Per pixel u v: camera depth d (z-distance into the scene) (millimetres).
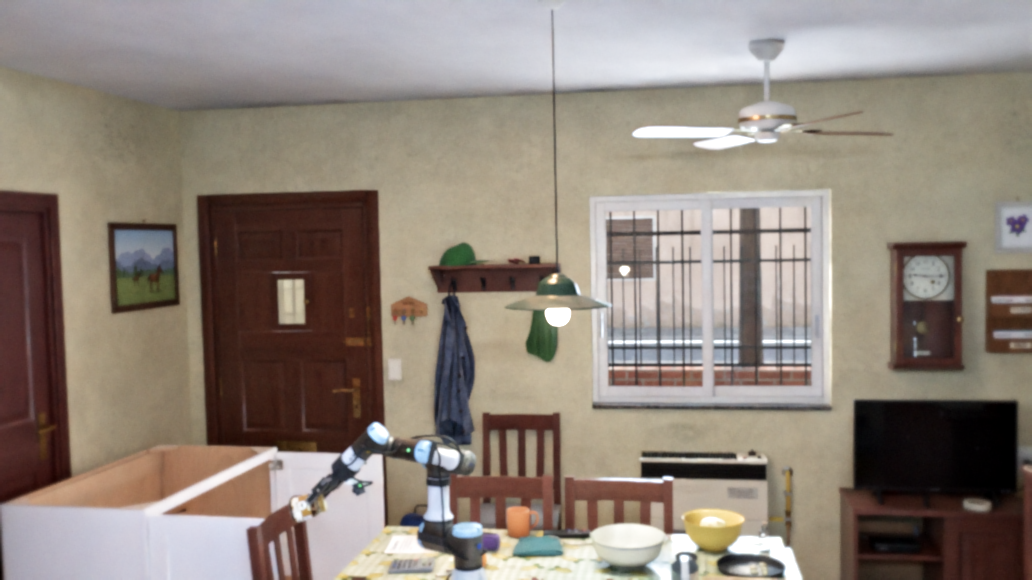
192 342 5350
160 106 5093
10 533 3616
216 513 4596
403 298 5122
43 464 4150
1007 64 4354
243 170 5242
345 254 5179
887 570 4783
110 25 3218
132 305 4772
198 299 5329
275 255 5256
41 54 3673
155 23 3203
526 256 5014
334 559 4481
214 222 5292
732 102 4798
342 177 5152
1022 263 4620
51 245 4178
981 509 4343
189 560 3481
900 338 4608
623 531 3253
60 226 4253
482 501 5129
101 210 4558
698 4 3100
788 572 3045
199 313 5333
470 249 4925
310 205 5195
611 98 4895
